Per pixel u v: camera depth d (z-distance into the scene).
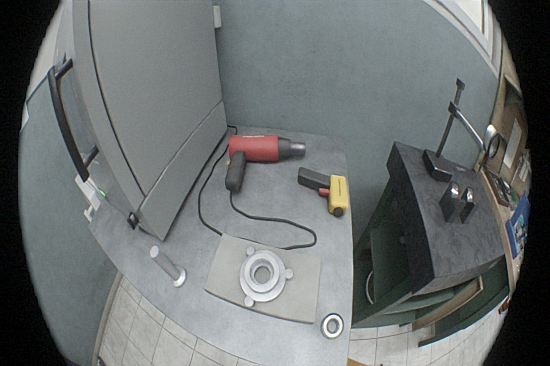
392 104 0.513
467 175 0.350
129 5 0.139
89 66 0.110
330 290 0.310
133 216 0.326
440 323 0.488
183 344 0.742
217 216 0.438
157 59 0.267
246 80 0.618
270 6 0.433
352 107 0.577
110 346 0.494
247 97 0.661
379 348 0.672
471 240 0.198
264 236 0.400
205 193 0.489
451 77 0.325
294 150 0.535
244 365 0.708
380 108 0.540
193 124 0.454
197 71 0.421
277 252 0.342
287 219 0.428
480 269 0.152
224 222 0.426
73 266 0.423
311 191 0.483
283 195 0.478
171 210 0.395
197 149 0.492
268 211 0.446
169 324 0.811
